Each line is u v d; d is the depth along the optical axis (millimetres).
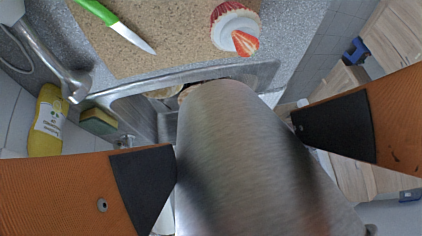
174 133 725
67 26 130
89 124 305
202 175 51
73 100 186
